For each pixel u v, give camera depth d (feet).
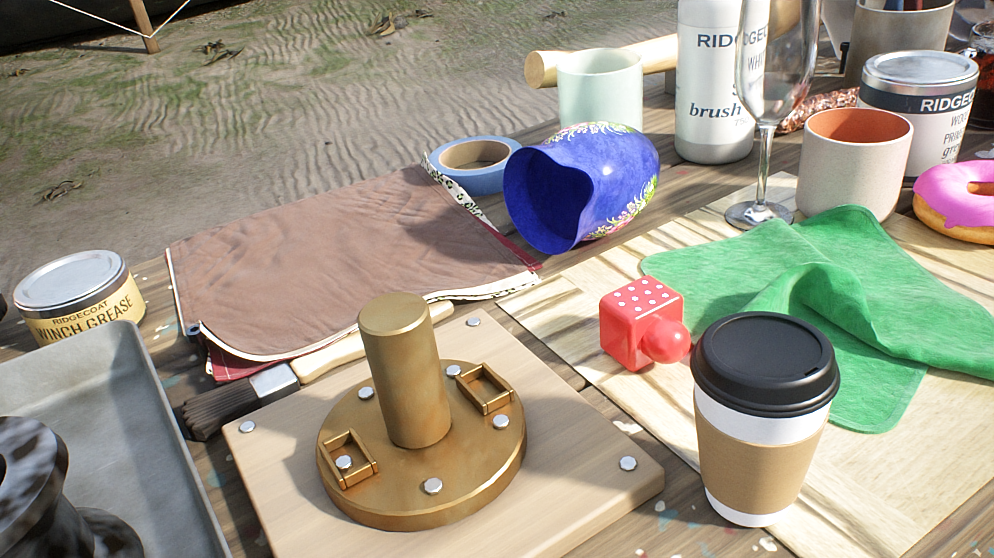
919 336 1.514
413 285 1.949
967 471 1.258
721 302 1.733
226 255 2.220
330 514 1.272
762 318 1.139
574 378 1.585
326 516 1.269
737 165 2.367
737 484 1.134
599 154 1.863
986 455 1.282
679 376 1.545
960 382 1.437
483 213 2.289
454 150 2.584
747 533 1.210
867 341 1.524
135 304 1.941
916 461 1.289
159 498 1.411
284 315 1.899
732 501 1.170
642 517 1.261
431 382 1.246
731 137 2.315
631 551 1.207
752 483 1.117
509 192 2.044
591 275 1.912
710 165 2.390
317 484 1.334
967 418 1.358
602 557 1.203
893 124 1.938
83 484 1.468
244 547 1.305
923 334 1.523
